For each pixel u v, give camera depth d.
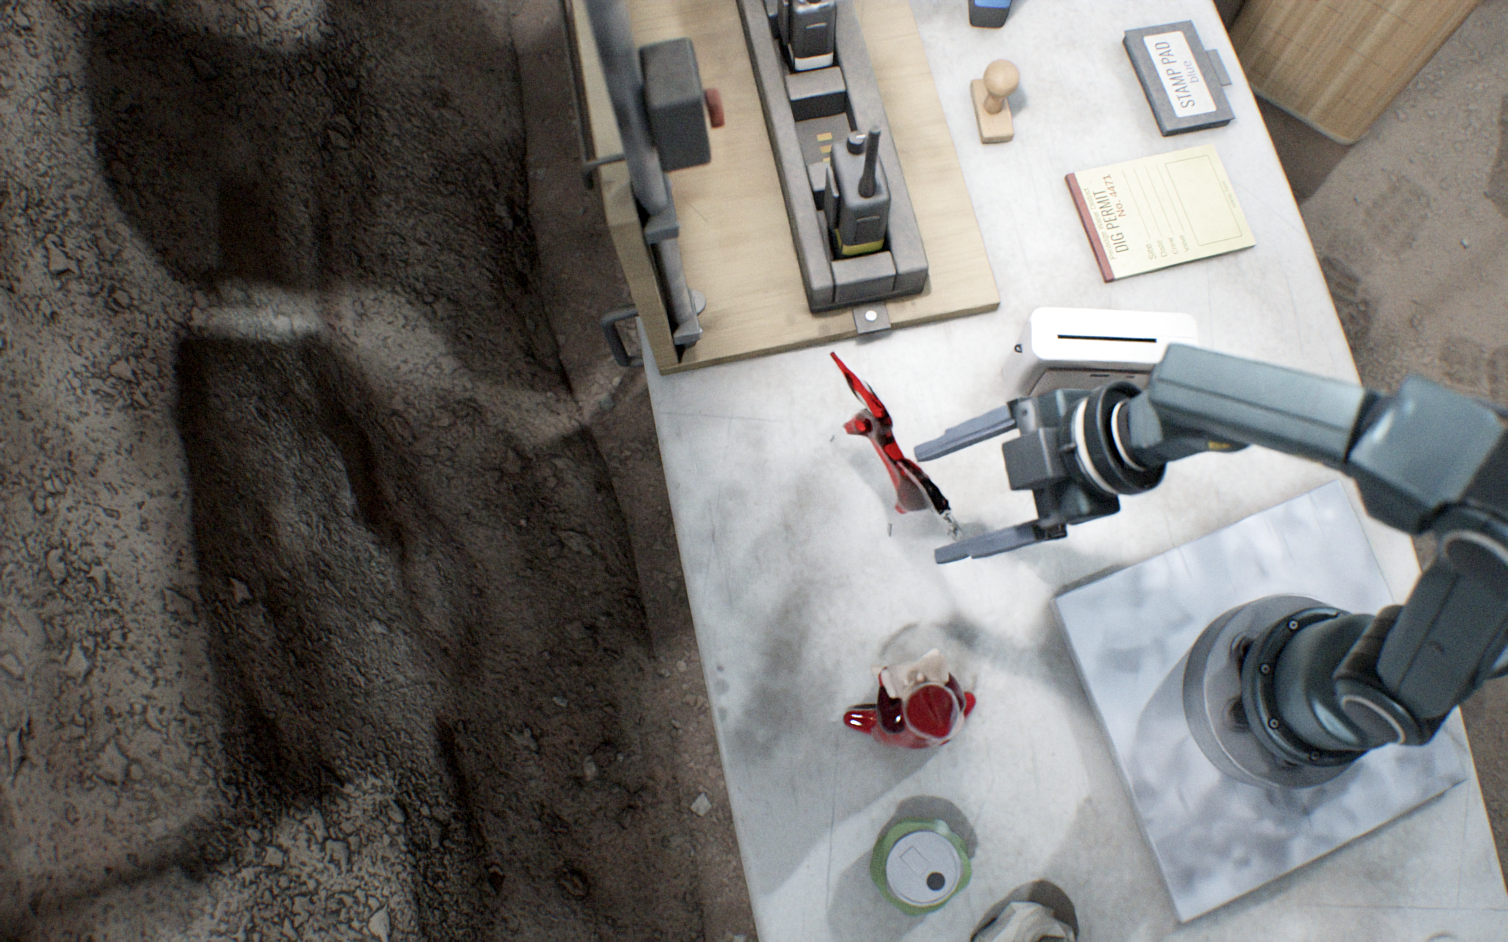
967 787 0.821
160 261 1.151
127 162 1.137
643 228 0.664
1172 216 0.937
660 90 0.537
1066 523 0.690
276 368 1.249
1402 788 0.797
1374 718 0.602
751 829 0.814
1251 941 0.786
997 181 0.953
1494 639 0.457
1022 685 0.841
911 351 0.912
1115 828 0.812
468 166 1.656
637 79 0.533
